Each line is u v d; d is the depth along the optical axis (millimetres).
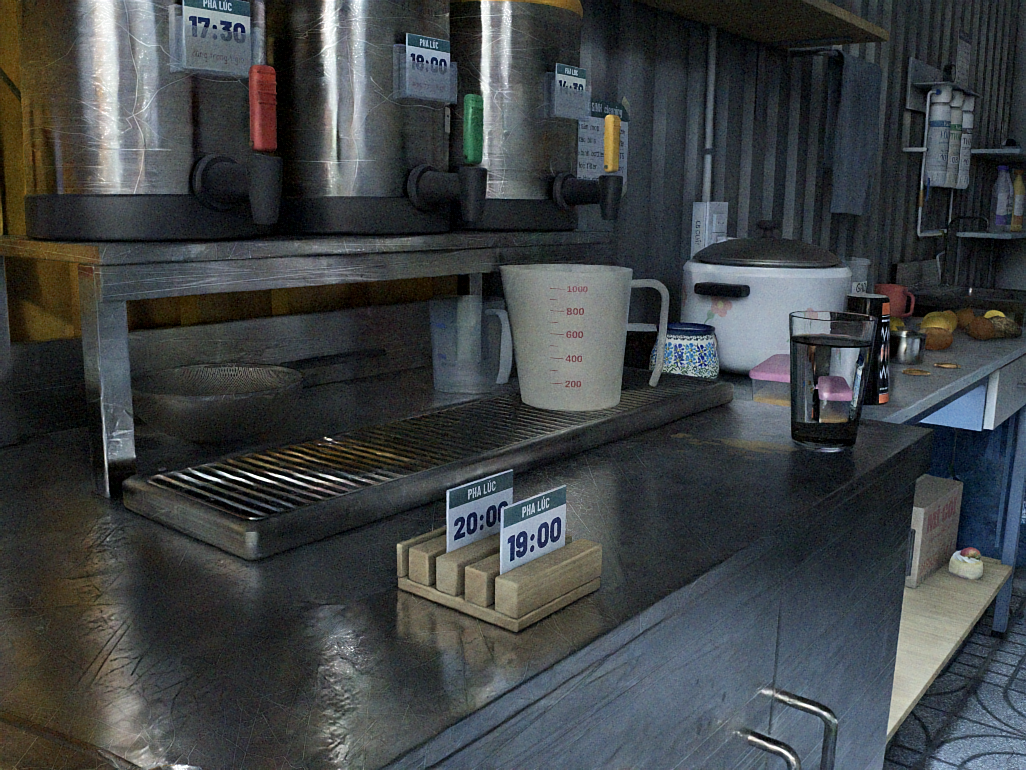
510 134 1025
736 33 1894
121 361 685
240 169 687
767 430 952
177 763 373
